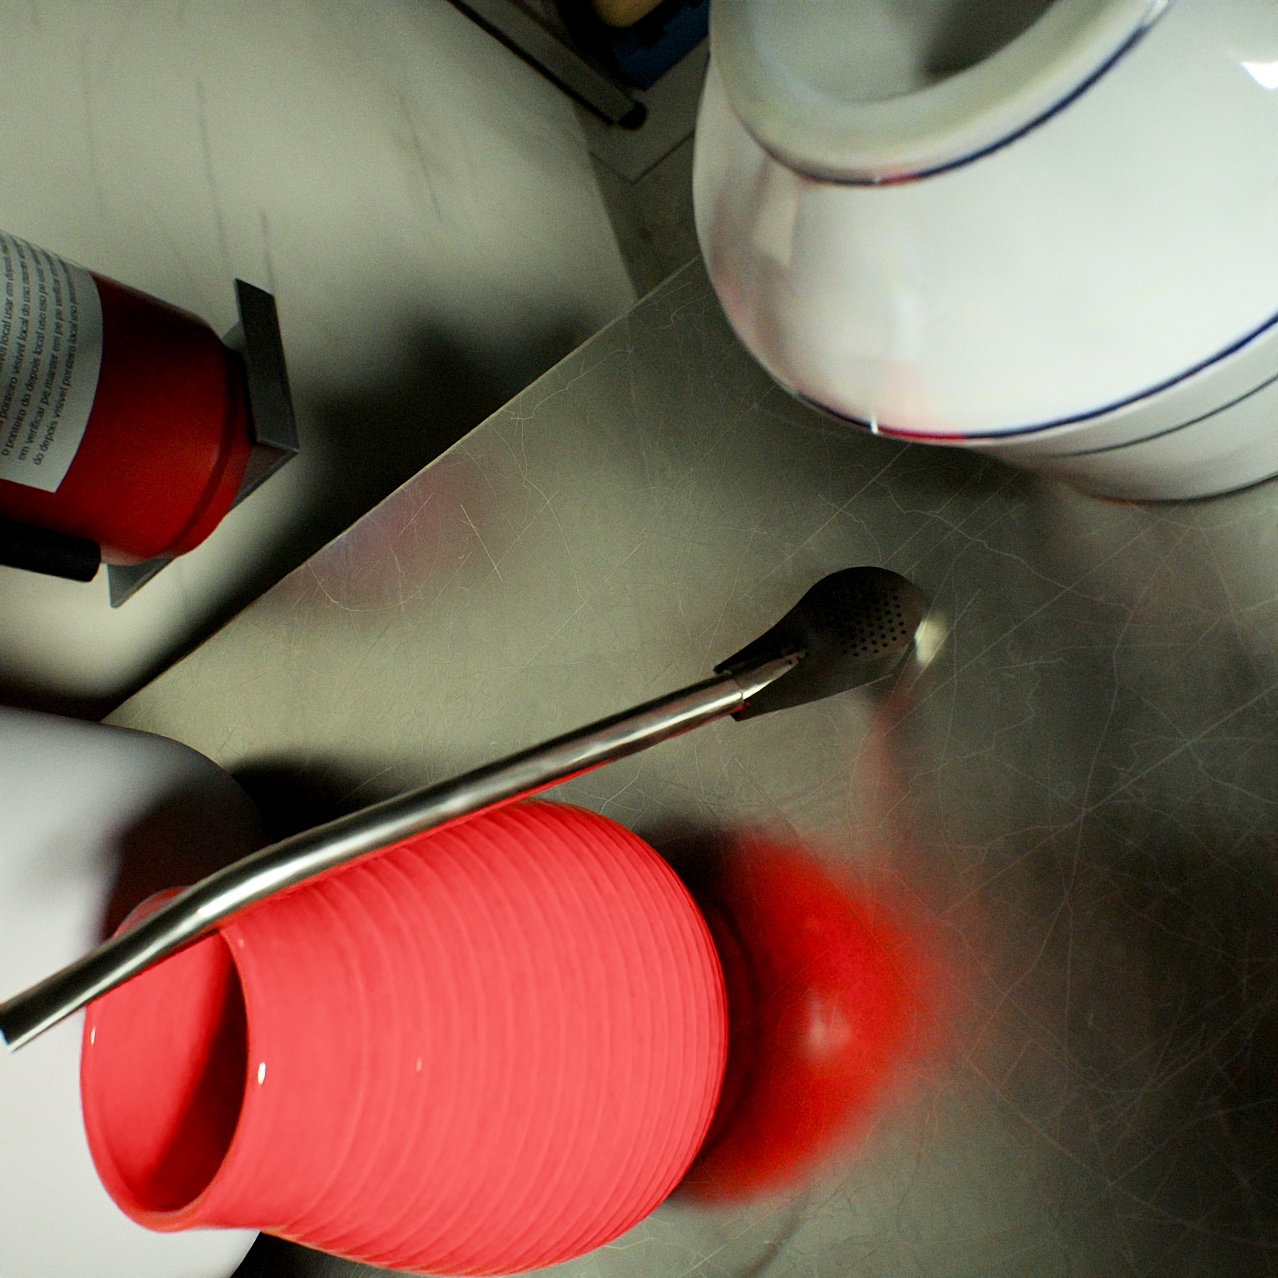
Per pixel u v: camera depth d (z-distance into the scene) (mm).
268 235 925
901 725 241
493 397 1072
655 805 275
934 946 228
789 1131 240
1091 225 132
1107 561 221
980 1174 215
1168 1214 195
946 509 243
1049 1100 210
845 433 261
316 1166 182
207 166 906
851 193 144
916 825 235
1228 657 205
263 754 374
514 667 312
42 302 512
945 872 229
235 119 962
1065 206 132
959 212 137
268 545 772
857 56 151
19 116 777
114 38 890
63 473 528
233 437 585
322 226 988
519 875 215
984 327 143
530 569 315
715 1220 247
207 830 314
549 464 317
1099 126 127
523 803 241
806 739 254
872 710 245
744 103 149
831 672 231
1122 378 141
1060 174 131
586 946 211
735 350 285
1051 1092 210
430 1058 190
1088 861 213
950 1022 224
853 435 260
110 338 533
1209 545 210
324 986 185
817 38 151
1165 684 210
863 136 137
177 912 178
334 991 186
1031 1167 210
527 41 1437
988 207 135
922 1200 221
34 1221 252
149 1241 277
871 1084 231
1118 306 136
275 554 773
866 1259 225
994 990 220
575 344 1248
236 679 390
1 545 523
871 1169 228
